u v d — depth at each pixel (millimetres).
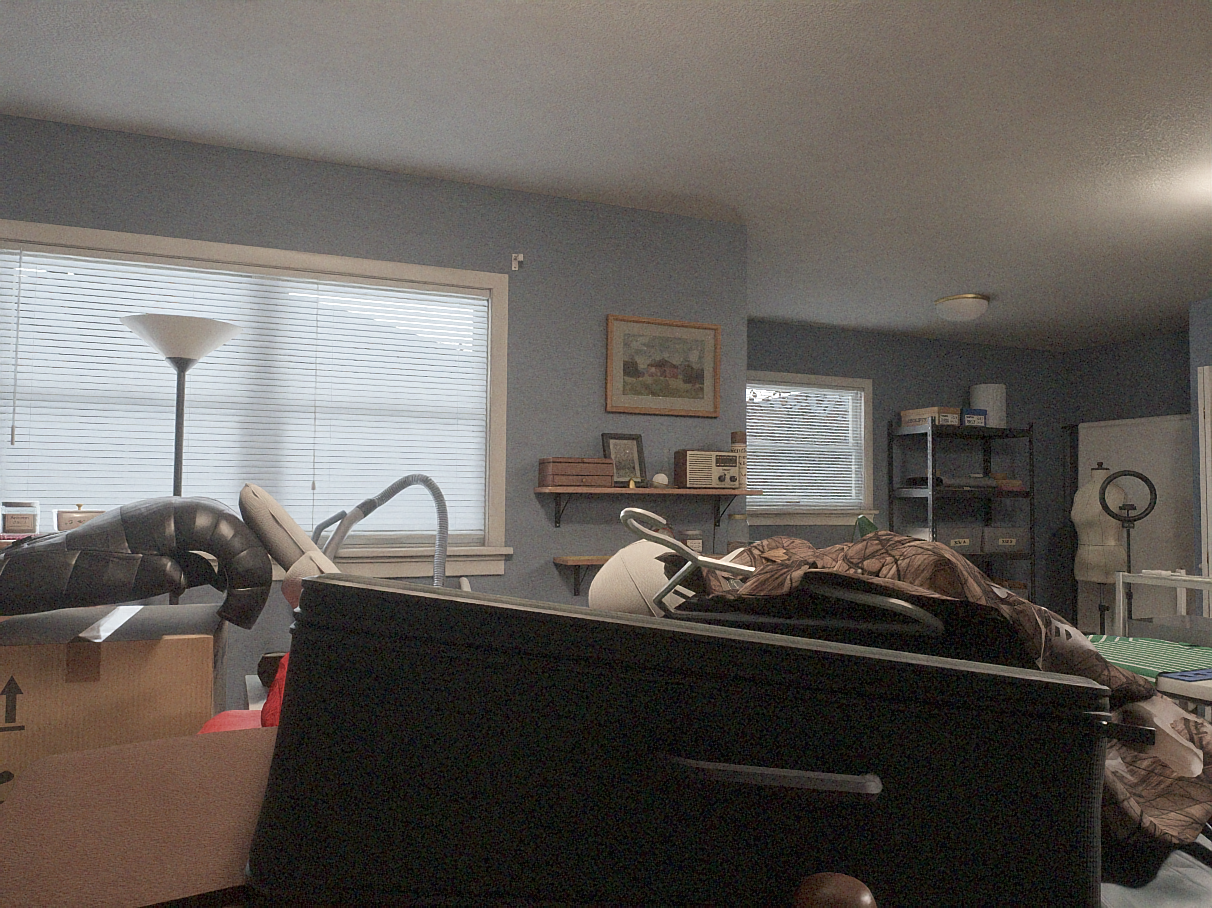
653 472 3495
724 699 526
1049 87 2453
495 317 3254
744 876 516
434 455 3170
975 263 4279
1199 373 4599
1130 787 903
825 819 538
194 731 1461
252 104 2602
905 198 3369
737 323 3679
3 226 2648
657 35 2199
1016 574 6489
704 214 3581
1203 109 2577
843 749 546
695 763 488
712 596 859
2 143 2668
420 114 2664
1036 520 6592
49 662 1390
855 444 5970
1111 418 6369
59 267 2731
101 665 1416
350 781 459
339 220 3056
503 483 3233
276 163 2981
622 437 3388
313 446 3005
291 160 3001
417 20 2137
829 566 1039
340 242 3054
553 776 492
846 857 538
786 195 3349
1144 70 2349
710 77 2416
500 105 2600
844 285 4742
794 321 5707
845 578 782
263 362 2954
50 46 2267
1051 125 2701
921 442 6182
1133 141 2813
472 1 2054
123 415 2779
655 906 497
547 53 2293
